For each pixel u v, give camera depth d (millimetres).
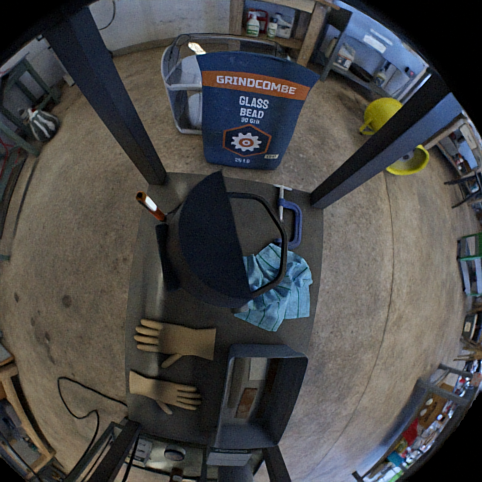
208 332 483
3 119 483
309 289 508
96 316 749
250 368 478
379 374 690
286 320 499
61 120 903
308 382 708
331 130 852
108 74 154
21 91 483
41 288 762
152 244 524
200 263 218
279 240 498
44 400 666
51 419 640
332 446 625
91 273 771
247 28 631
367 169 273
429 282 743
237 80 369
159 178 503
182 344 475
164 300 508
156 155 441
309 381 708
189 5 466
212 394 475
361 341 723
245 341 494
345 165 334
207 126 580
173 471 481
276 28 624
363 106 902
